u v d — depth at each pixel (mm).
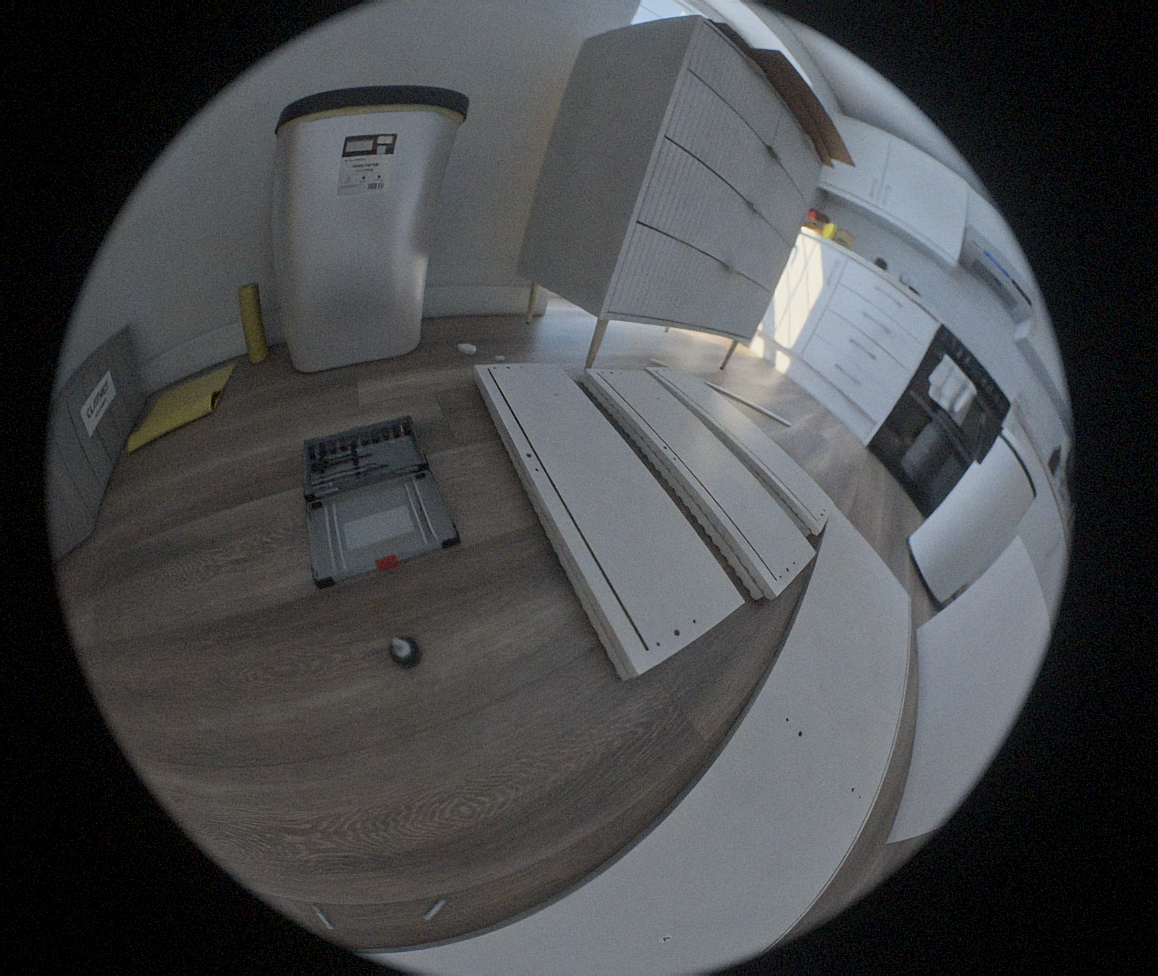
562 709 250
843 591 409
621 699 266
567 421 509
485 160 532
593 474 434
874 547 565
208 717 105
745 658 317
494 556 353
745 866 102
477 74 292
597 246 537
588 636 310
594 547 350
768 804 163
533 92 392
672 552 369
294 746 143
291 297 380
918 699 241
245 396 420
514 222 722
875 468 1026
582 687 269
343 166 250
